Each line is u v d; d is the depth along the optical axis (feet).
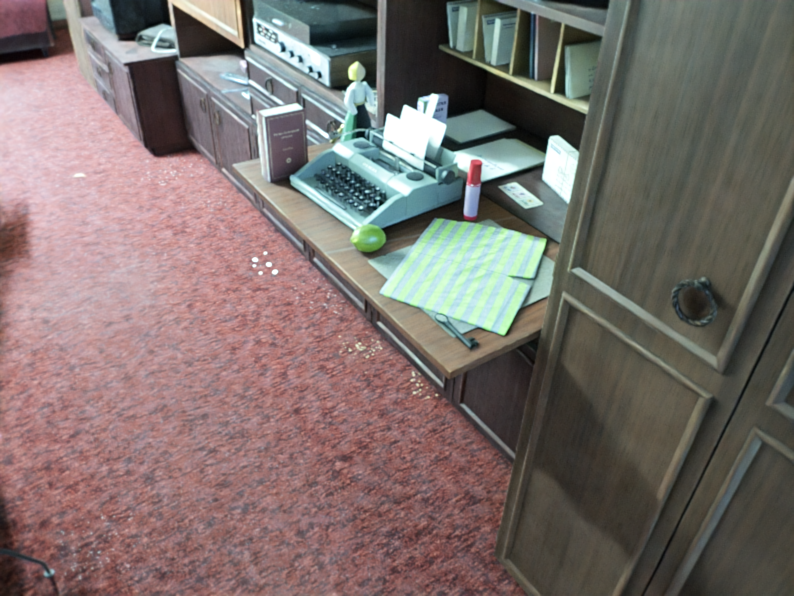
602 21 3.848
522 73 5.411
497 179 5.407
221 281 8.362
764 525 2.957
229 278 8.419
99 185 10.287
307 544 5.453
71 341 7.353
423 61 5.964
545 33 5.136
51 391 6.729
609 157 3.034
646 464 3.472
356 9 8.026
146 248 8.907
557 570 4.527
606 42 2.846
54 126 12.048
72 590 5.051
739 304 2.713
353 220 4.609
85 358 7.141
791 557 2.888
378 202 4.773
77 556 5.281
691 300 2.903
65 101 13.039
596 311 3.423
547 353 3.868
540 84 5.211
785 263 2.494
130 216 9.564
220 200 10.028
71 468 5.972
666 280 2.987
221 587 5.124
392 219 4.701
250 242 9.114
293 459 6.153
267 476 5.988
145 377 6.943
